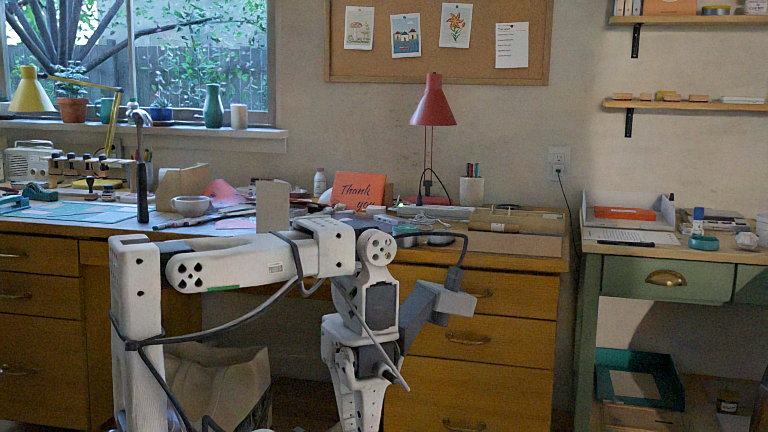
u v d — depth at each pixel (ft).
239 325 1.552
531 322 6.277
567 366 9.049
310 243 1.717
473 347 6.435
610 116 8.432
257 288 9.478
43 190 8.879
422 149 9.001
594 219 7.801
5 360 7.625
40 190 8.504
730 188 8.270
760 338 8.473
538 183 8.748
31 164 9.597
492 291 6.309
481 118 8.772
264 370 8.275
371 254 1.748
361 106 9.085
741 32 7.977
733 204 8.292
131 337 1.548
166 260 1.595
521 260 6.172
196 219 7.280
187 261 1.555
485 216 7.239
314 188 9.035
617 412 7.476
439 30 8.670
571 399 8.859
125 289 1.539
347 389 1.969
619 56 8.300
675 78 8.206
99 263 7.166
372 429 1.878
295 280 1.663
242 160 9.575
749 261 6.440
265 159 9.498
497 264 6.225
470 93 8.751
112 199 8.408
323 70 9.118
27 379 7.602
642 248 6.630
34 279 7.372
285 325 9.841
